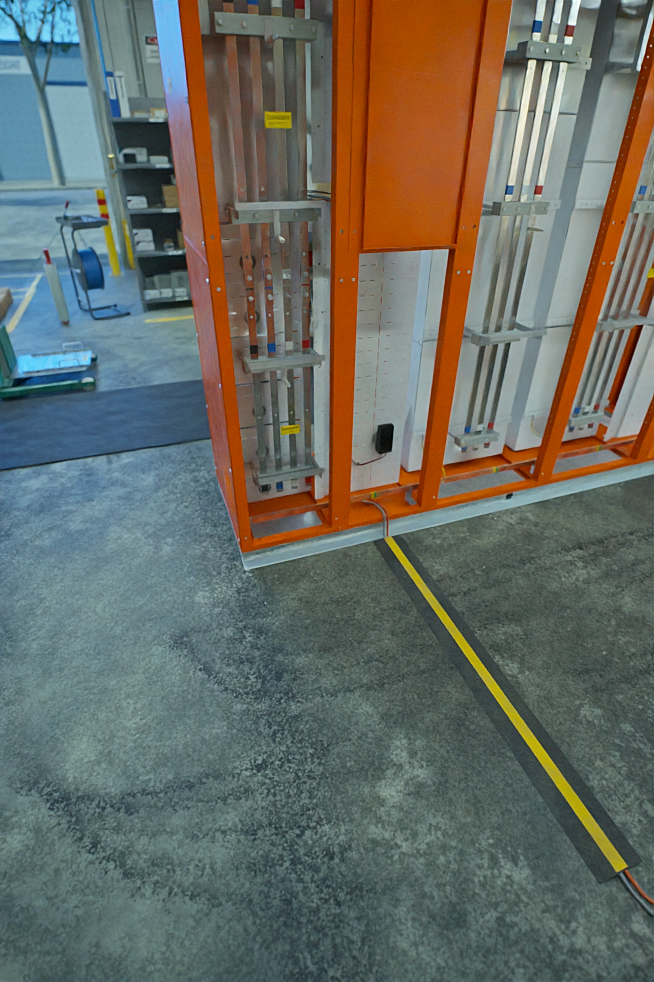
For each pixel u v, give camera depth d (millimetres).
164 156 4633
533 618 1736
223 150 1423
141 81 5980
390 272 1726
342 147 1285
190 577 1896
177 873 1109
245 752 1342
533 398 2351
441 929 1029
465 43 1248
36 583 1862
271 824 1196
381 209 1400
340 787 1268
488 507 2263
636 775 1290
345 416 1730
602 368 2229
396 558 1975
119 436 2805
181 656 1598
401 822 1201
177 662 1579
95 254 4621
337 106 1232
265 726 1404
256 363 1588
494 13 1233
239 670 1557
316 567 1946
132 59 5842
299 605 1782
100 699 1468
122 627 1693
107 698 1471
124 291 5767
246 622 1716
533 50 1425
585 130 1772
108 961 980
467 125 1356
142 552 2011
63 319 4643
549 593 1835
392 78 1237
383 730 1396
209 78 1324
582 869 1117
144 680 1524
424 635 1674
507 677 1539
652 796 1246
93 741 1362
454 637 1653
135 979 958
